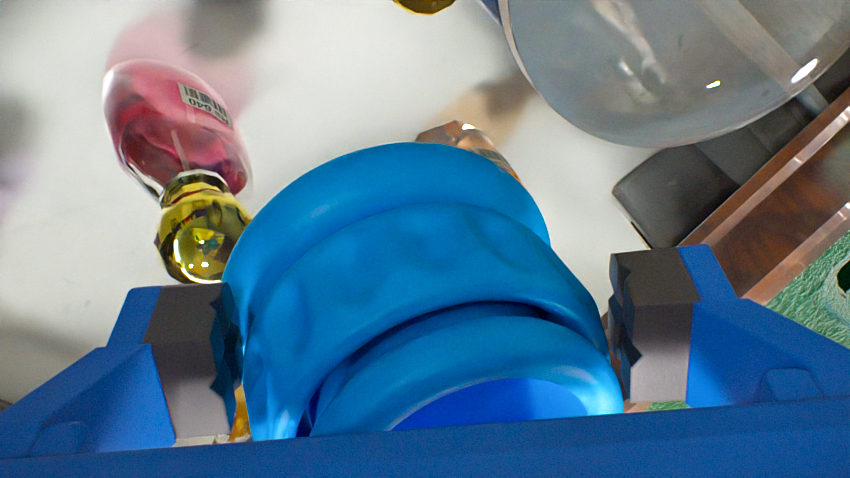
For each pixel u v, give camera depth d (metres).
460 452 0.100
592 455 0.099
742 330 0.129
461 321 0.133
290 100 0.399
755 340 0.127
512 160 0.455
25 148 0.373
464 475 0.098
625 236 0.510
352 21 0.387
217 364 0.140
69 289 0.417
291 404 0.136
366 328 0.132
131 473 0.101
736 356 0.132
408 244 0.141
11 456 0.116
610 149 0.471
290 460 0.101
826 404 0.104
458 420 0.173
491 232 0.149
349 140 0.419
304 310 0.140
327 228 0.151
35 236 0.397
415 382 0.127
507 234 0.149
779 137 0.503
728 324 0.131
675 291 0.138
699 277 0.141
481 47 0.414
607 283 0.527
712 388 0.138
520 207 0.163
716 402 0.138
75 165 0.384
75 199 0.393
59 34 0.352
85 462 0.104
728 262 0.189
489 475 0.097
